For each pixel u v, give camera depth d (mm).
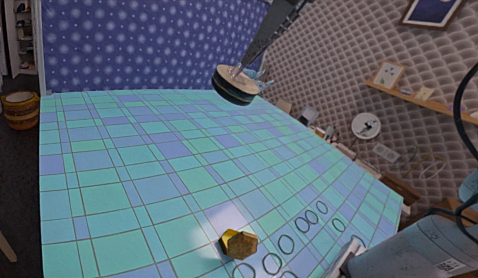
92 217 425
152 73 1067
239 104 226
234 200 437
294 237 299
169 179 520
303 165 522
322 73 935
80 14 829
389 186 384
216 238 353
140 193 482
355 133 677
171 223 402
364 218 256
